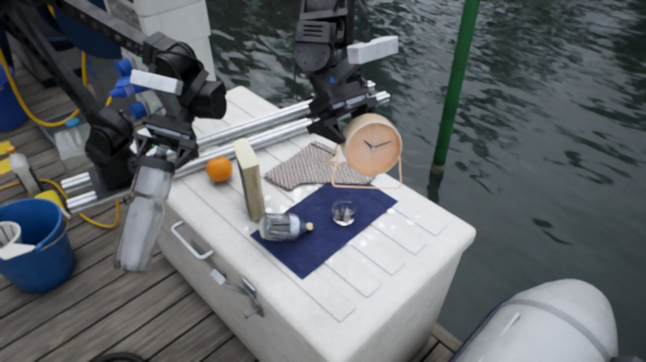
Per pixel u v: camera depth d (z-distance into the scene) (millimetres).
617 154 2976
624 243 2411
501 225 2506
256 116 1499
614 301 2145
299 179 1252
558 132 3159
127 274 1710
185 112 919
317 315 951
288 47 4137
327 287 1000
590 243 2411
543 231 2473
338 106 744
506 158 2944
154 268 1731
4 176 2126
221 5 4887
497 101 3457
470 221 2528
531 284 2216
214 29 4427
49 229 1728
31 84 2757
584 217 2552
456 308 2116
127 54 1619
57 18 1733
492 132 3158
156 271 1721
